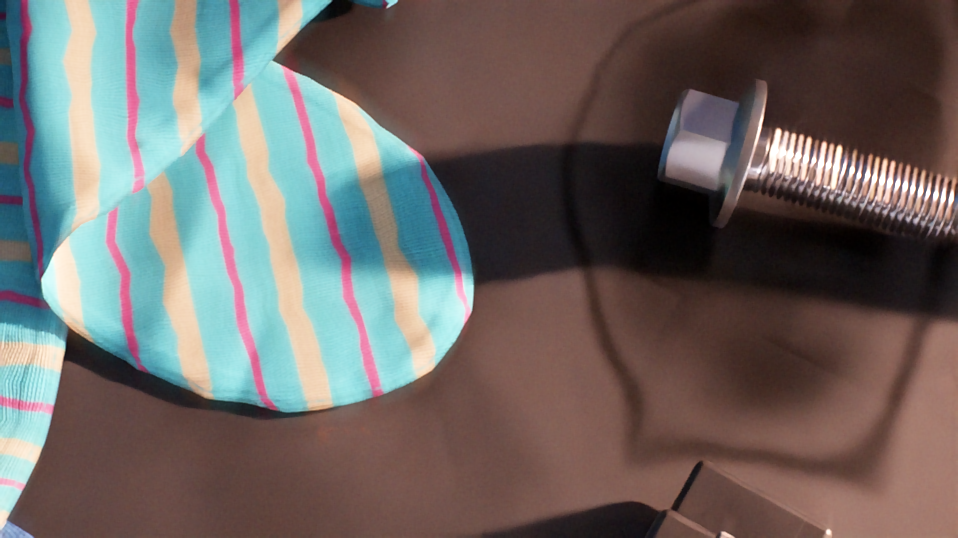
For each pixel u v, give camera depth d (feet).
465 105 1.326
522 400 1.244
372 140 1.305
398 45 1.343
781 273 1.279
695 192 1.301
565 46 1.346
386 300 1.258
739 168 1.220
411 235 1.277
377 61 1.338
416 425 1.236
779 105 1.328
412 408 1.240
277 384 1.236
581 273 1.279
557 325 1.265
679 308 1.268
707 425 1.240
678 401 1.246
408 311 1.254
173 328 1.248
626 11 1.358
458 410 1.240
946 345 1.265
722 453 1.230
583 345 1.260
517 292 1.273
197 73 1.291
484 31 1.349
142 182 1.267
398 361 1.241
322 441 1.230
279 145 1.300
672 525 1.156
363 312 1.255
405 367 1.240
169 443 1.228
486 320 1.265
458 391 1.245
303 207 1.283
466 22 1.351
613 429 1.238
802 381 1.250
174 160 1.279
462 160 1.310
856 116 1.329
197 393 1.235
